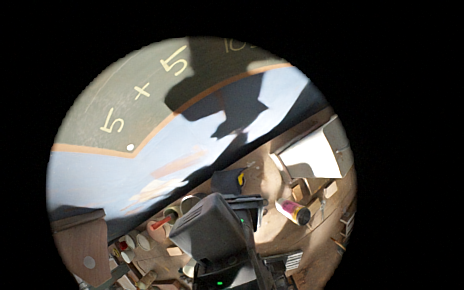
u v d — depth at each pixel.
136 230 0.640
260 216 0.190
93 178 0.100
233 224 0.088
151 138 0.111
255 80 0.084
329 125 0.080
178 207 0.490
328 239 0.291
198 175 0.491
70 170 0.058
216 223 0.076
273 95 0.127
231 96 0.109
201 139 0.197
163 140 0.138
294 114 0.283
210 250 0.085
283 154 0.298
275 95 0.128
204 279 0.086
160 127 0.103
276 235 0.406
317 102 0.196
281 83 0.091
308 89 0.101
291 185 0.368
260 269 0.059
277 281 0.252
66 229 0.087
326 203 0.301
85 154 0.064
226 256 0.085
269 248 0.419
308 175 0.210
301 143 0.179
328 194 0.279
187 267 0.502
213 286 0.094
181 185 0.486
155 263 0.655
